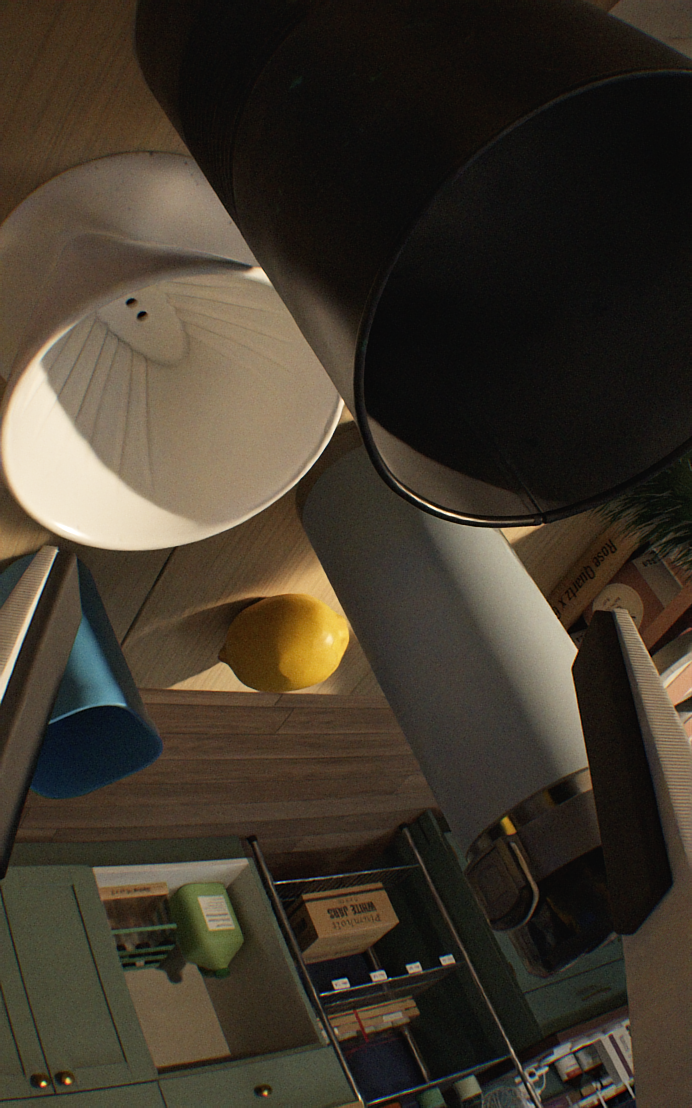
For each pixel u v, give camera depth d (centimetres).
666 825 7.0
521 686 34.0
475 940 269.4
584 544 59.9
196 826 243.3
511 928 30.7
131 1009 193.6
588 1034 251.9
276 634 48.1
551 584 61.9
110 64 27.2
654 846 6.9
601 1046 271.3
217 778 227.5
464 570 37.6
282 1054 205.9
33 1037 175.2
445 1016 274.0
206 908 240.1
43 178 29.4
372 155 14.0
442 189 12.6
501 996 257.4
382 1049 276.0
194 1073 190.4
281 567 49.9
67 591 8.6
